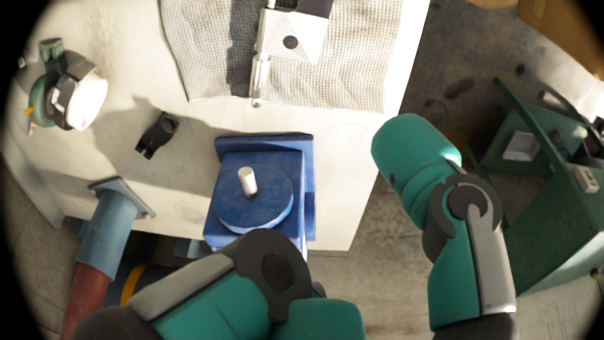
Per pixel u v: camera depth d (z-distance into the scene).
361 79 0.271
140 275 0.565
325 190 0.402
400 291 0.978
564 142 1.170
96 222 0.353
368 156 0.352
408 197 0.085
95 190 0.403
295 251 0.070
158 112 0.299
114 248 0.358
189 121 0.311
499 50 1.051
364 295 0.963
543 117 1.064
